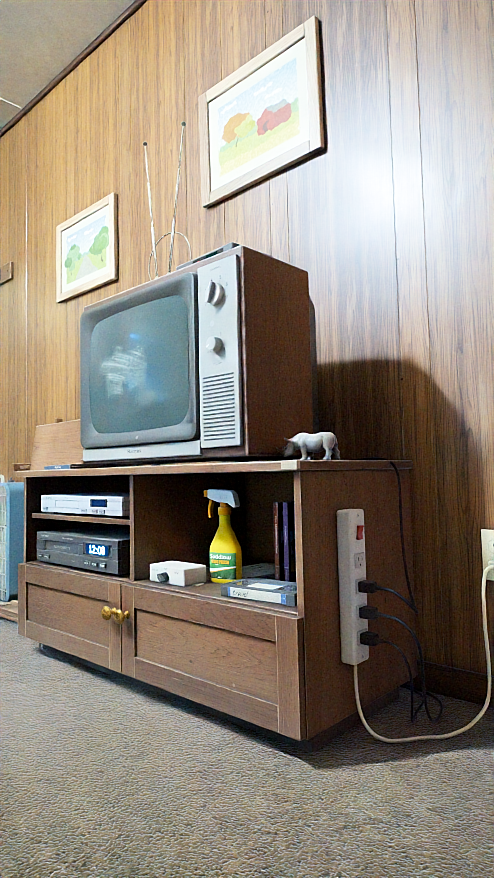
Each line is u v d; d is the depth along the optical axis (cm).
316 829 86.6
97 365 155.1
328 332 163.3
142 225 225.2
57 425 233.6
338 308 161.2
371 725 121.4
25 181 295.0
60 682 150.9
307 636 106.3
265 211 181.1
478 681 130.7
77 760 109.2
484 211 134.2
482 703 129.9
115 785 100.1
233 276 120.7
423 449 142.7
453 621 136.2
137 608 138.5
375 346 152.8
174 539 153.4
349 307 158.7
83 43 253.0
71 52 258.2
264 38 183.7
